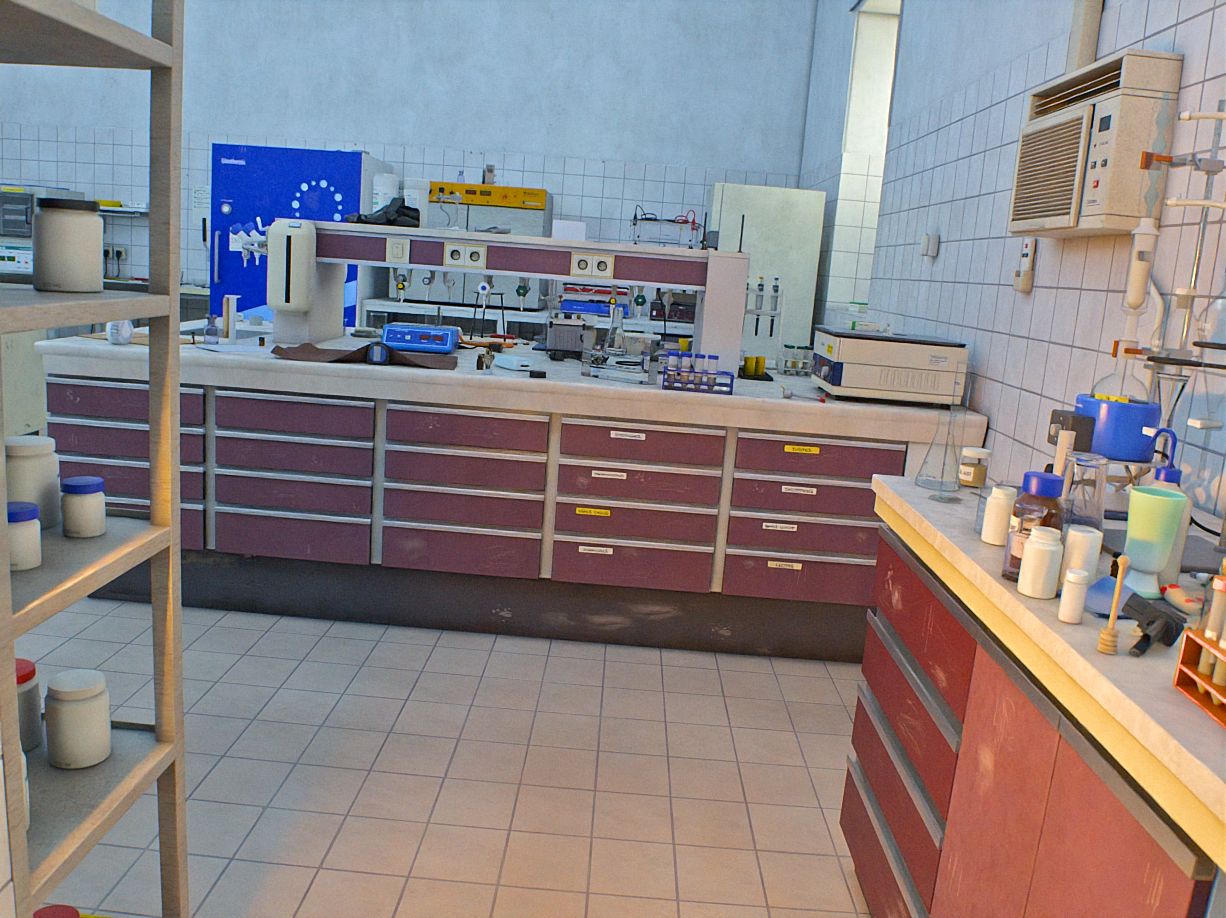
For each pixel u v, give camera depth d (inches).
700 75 282.87
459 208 262.81
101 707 54.48
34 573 46.11
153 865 78.28
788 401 122.94
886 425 123.24
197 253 295.43
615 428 124.95
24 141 290.26
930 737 63.44
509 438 125.52
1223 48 76.71
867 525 126.32
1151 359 60.41
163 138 51.44
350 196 255.95
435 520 128.25
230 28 283.29
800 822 92.95
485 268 143.43
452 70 284.22
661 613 132.88
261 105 287.23
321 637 128.19
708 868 84.60
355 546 128.68
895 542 74.77
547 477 127.27
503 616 133.50
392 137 288.15
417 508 127.52
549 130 286.77
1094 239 97.81
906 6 179.15
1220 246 75.78
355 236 143.18
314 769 95.50
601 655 129.81
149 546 53.01
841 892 82.41
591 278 143.34
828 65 254.41
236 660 118.77
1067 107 103.40
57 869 45.44
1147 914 36.55
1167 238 83.86
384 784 93.94
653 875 83.00
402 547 128.55
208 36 283.83
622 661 128.38
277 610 134.15
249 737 100.54
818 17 274.99
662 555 127.90
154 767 55.40
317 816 87.54
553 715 111.47
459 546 128.33
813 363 137.83
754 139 285.85
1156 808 37.80
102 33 43.73
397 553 128.71
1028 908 46.80
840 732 112.54
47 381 125.38
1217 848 31.67
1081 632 44.81
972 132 137.23
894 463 124.93
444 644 129.23
